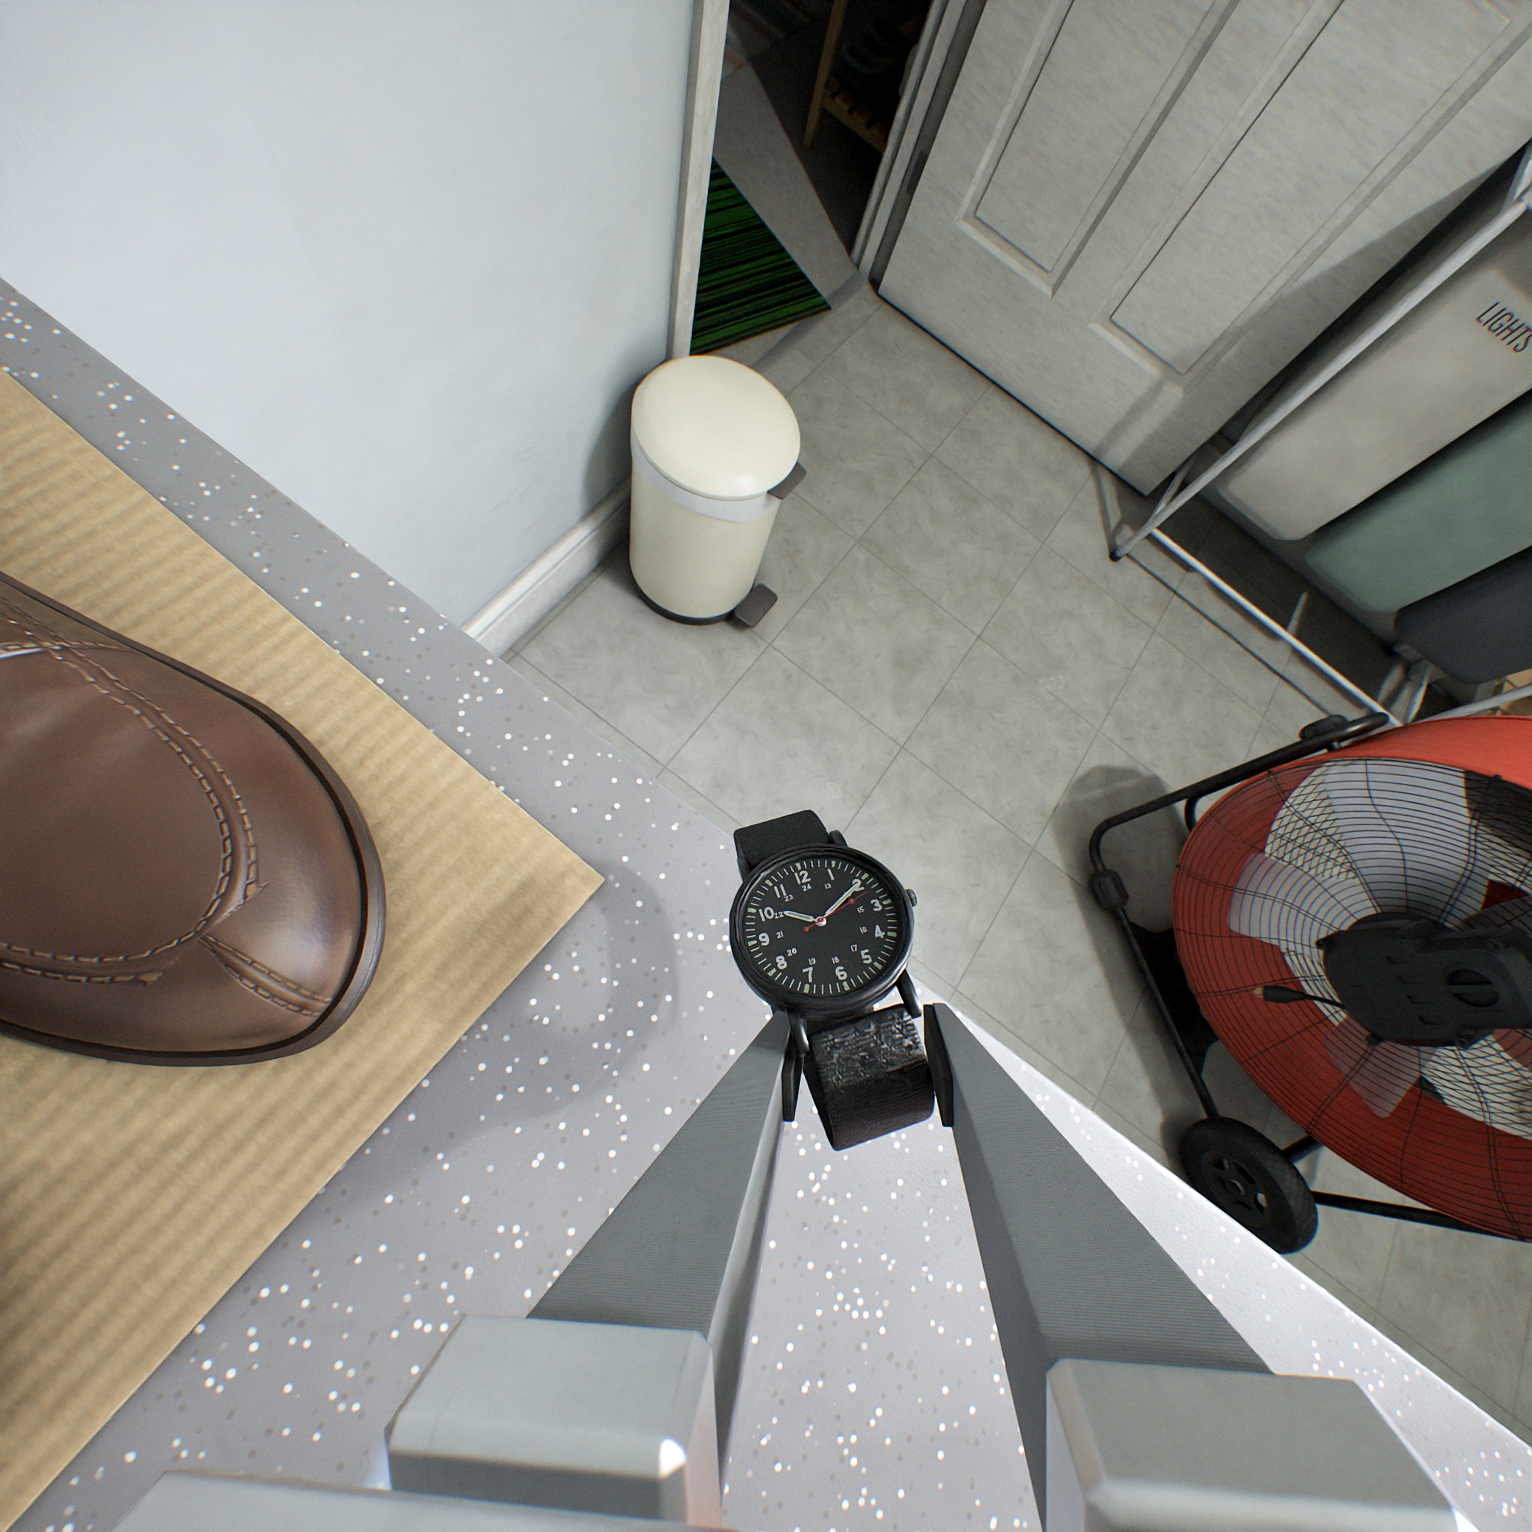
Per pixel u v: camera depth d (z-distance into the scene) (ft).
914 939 3.947
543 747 0.736
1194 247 4.067
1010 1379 0.240
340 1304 0.568
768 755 4.043
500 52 1.757
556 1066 0.655
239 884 0.520
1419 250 3.929
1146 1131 3.966
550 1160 0.633
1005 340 5.054
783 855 0.465
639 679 3.979
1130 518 5.323
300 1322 0.559
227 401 1.745
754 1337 0.633
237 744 0.567
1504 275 3.053
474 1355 0.184
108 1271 0.533
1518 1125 4.620
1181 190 3.899
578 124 2.092
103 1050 0.532
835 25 4.875
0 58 1.102
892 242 5.080
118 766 0.510
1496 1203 2.887
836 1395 0.636
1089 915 4.268
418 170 1.775
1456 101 3.167
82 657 0.527
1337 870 4.851
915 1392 0.653
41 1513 0.496
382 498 2.402
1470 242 2.982
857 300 5.259
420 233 1.890
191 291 1.526
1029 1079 0.765
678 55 2.243
